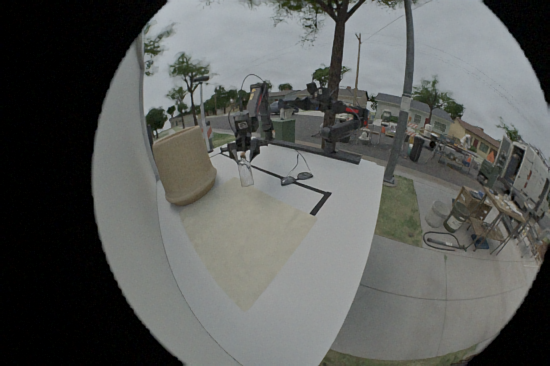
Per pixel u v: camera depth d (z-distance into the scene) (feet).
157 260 0.266
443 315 1.271
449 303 1.519
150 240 0.306
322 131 2.217
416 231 4.377
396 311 1.939
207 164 1.247
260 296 0.535
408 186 7.163
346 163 2.246
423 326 1.263
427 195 6.539
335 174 1.894
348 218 1.198
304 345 0.306
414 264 3.135
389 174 7.338
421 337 0.976
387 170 7.345
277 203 1.292
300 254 0.853
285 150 2.596
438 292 2.027
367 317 1.939
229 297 0.457
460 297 1.477
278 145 2.819
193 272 0.480
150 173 0.898
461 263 2.577
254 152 1.354
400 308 1.988
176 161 0.788
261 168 1.895
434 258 3.153
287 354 0.235
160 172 0.684
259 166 1.947
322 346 0.308
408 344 0.938
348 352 1.032
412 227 4.564
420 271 2.866
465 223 4.301
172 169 0.765
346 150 11.975
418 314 1.658
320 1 2.506
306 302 0.555
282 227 1.046
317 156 2.418
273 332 0.348
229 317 0.339
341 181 1.746
